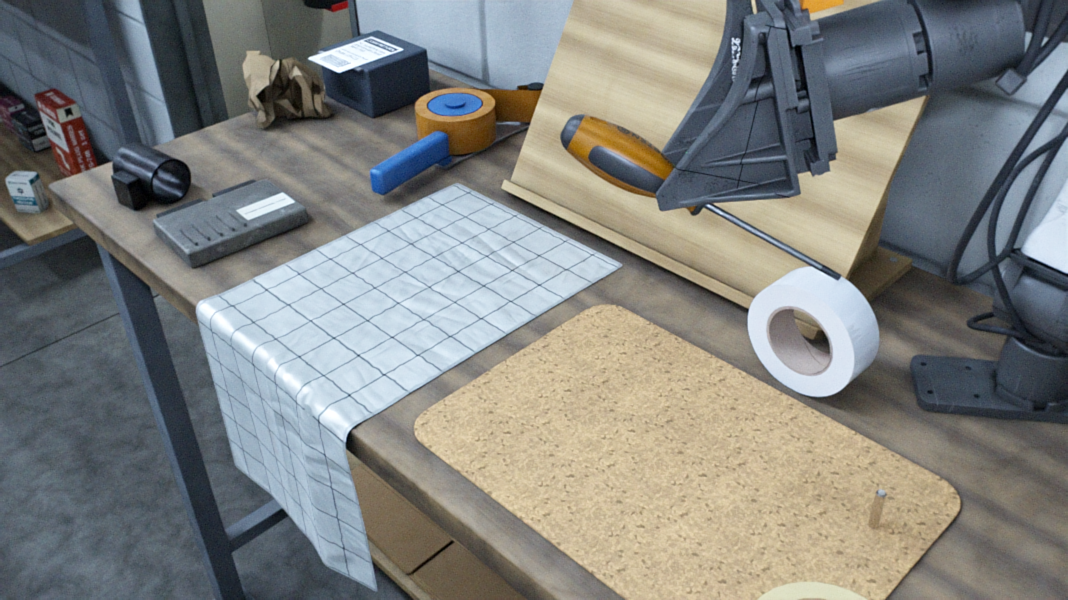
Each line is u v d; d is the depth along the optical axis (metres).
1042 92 0.917
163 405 1.472
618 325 0.991
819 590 0.694
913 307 1.009
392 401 0.908
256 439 1.084
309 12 3.059
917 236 1.079
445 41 1.536
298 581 1.831
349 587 1.817
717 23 1.042
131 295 1.358
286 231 1.161
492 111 1.303
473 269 1.084
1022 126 0.944
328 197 1.225
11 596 1.819
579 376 0.928
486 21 1.445
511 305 1.027
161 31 2.364
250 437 1.093
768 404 0.889
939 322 0.988
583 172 1.146
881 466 0.823
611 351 0.957
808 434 0.857
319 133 1.375
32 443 2.153
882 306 1.012
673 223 1.067
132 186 1.192
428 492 0.817
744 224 0.582
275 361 0.958
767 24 0.494
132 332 1.394
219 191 1.205
